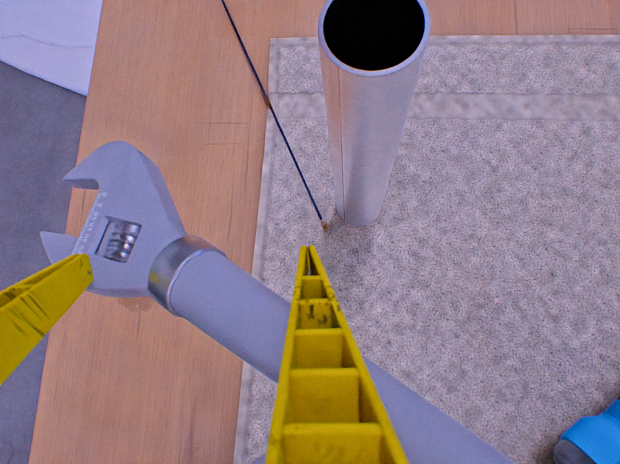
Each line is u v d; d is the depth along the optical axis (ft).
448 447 0.315
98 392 1.311
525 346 1.207
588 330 1.199
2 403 4.271
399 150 1.348
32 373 4.298
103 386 1.313
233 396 1.270
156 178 0.553
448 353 1.223
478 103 1.352
